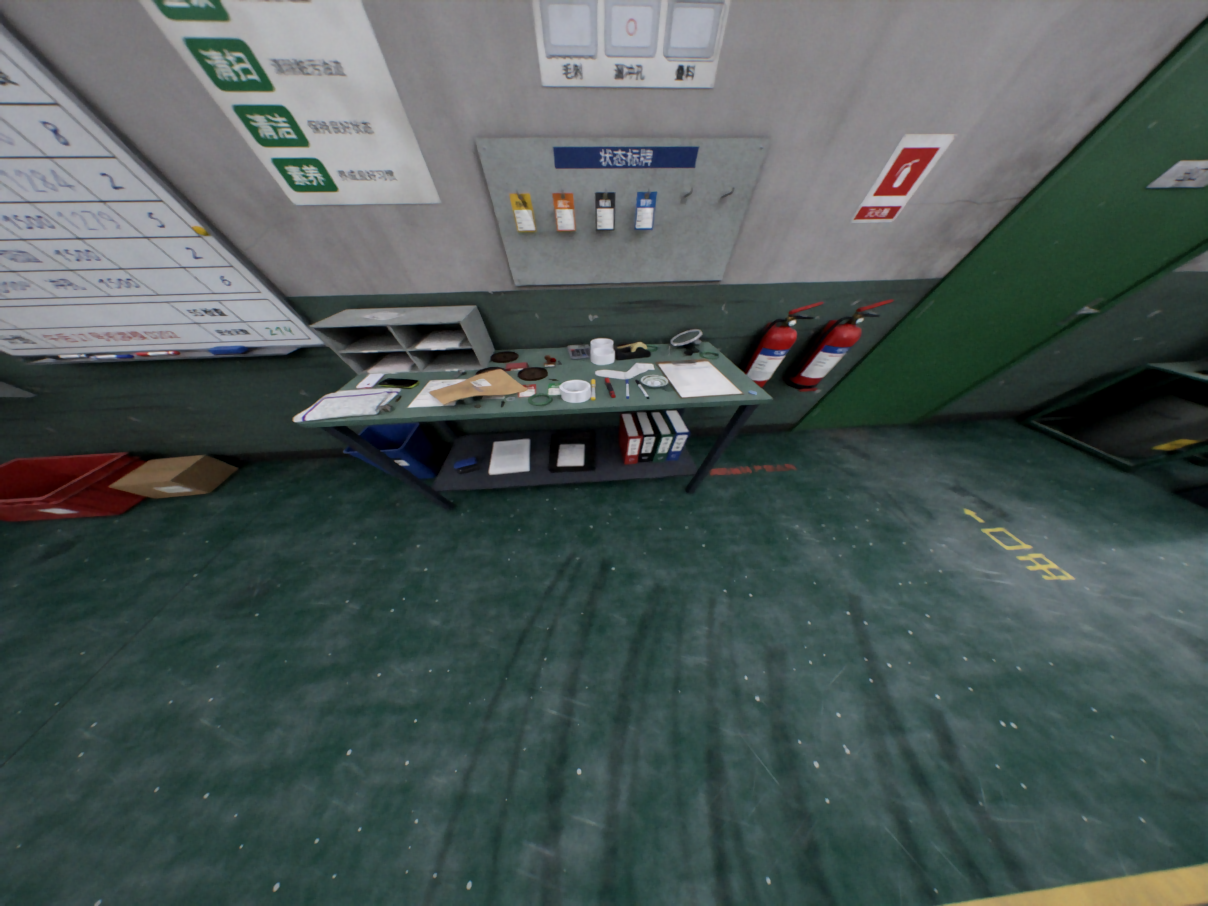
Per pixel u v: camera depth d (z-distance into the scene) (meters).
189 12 0.520
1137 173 0.849
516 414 0.829
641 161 0.732
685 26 0.573
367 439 1.485
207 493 1.610
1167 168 0.844
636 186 0.774
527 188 0.760
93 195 0.706
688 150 0.721
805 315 1.074
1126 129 0.762
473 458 1.457
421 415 0.809
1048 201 0.895
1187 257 1.085
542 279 0.967
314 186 0.733
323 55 0.569
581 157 0.717
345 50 0.566
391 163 0.708
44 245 0.783
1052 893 0.644
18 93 0.572
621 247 0.901
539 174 0.738
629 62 0.605
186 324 1.003
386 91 0.613
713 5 0.555
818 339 1.238
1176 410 1.549
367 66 0.584
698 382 0.940
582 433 1.609
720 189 0.794
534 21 0.555
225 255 0.835
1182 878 0.656
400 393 0.911
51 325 0.970
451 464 1.483
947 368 1.555
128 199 0.717
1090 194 0.887
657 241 0.894
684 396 0.869
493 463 1.456
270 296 0.944
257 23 0.534
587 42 0.580
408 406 0.848
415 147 0.687
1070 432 1.929
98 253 0.808
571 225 0.819
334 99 0.617
